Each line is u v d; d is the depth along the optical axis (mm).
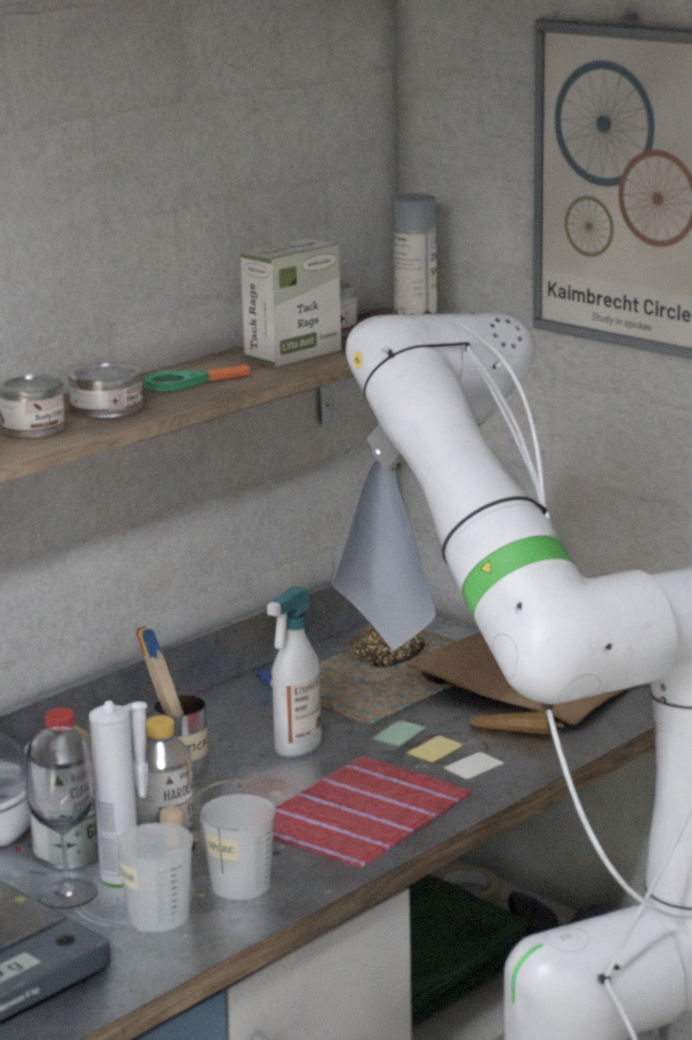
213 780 2888
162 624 3109
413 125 3216
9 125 2705
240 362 3006
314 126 3109
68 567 2949
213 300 3038
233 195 3021
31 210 2761
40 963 2368
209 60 2930
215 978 2442
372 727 3039
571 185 3018
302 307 2983
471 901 3245
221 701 3136
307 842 2703
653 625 2178
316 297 2998
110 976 2416
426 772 2897
